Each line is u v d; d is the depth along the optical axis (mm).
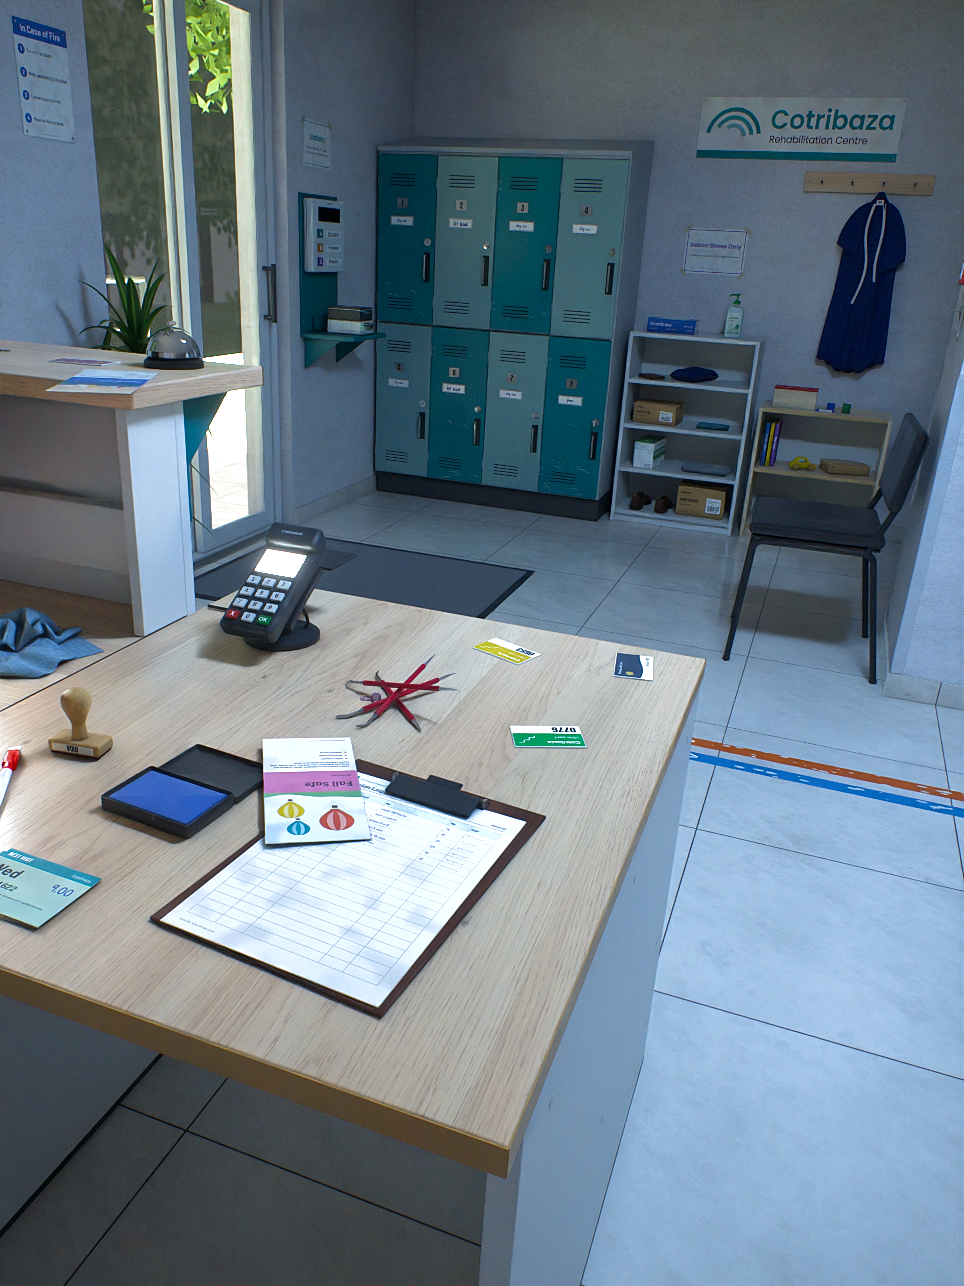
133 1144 1463
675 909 2058
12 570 1564
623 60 4642
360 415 5107
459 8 4817
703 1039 1719
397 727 1163
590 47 4672
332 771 1045
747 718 2939
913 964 1934
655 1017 1763
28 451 1469
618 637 3509
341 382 4850
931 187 4366
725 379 4948
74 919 811
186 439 1410
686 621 3700
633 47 4609
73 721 1049
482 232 4674
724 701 3045
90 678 1245
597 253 4523
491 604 3751
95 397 1259
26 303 2923
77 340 3142
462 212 4676
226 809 971
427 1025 721
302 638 1385
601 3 4594
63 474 1460
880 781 2618
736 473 4771
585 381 4742
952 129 4282
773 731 2867
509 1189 696
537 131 4882
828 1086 1635
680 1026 1745
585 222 4495
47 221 2943
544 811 1005
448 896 857
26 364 1383
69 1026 1377
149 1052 1584
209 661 1314
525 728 1173
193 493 4045
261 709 1188
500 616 3648
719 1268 1329
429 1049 699
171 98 3498
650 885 1226
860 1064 1683
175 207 3648
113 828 937
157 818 932
